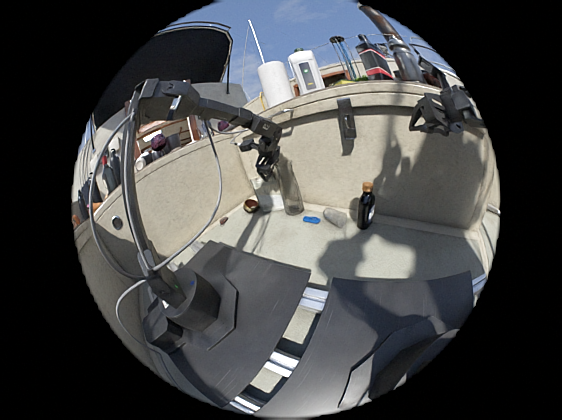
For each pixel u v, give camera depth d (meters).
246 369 0.082
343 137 0.341
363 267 0.255
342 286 0.197
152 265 0.108
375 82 0.181
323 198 0.513
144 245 0.111
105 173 0.165
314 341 0.124
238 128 0.559
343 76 0.615
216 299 0.198
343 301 0.172
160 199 0.406
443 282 0.088
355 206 0.439
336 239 0.357
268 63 0.326
